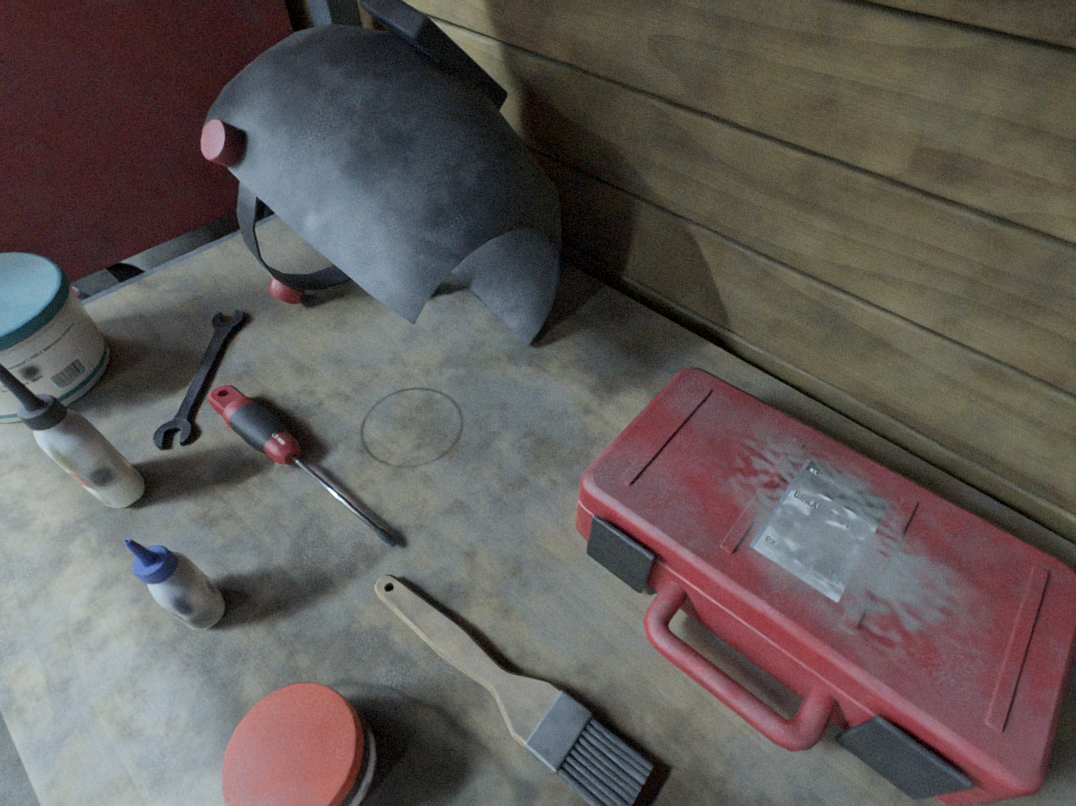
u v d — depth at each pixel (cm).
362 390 52.6
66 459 39.1
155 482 46.3
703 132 48.2
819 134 42.1
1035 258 37.3
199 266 64.3
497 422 50.2
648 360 55.0
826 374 53.4
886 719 30.9
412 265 39.4
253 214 49.8
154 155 72.5
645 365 54.6
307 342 56.6
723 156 48.2
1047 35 31.3
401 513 44.5
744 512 36.4
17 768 50.7
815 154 43.6
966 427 47.0
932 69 35.5
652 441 40.2
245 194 49.8
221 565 41.8
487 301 59.8
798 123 42.7
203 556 42.2
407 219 39.3
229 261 64.9
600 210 61.3
